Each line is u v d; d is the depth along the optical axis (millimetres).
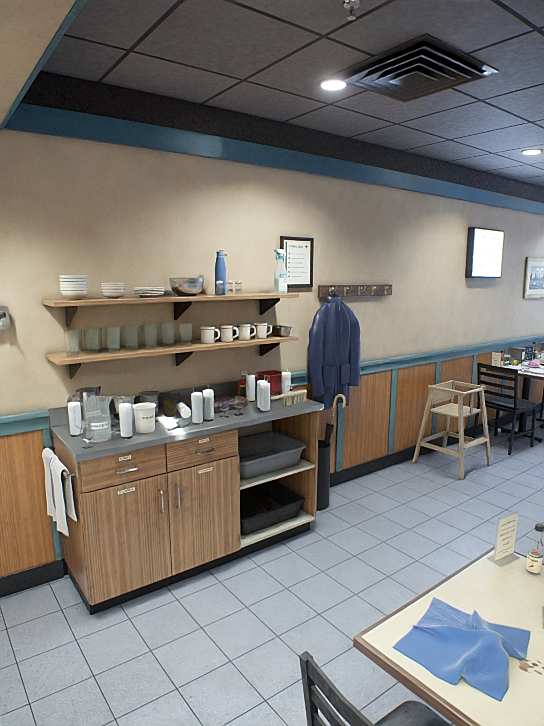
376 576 2777
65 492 2330
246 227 3152
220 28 1926
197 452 2575
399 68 2270
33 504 2592
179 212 2863
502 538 1616
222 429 2653
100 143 2537
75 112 2421
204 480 2648
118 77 2415
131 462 2378
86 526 2285
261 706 1909
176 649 2214
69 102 2402
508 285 5225
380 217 3879
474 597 1443
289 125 3216
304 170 3337
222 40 2031
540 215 5449
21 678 2016
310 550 3050
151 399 2747
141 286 2793
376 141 3633
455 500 3719
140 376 2869
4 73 1614
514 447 4856
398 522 3394
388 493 3851
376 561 2926
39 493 2603
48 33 1347
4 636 2260
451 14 1787
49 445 2593
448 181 4318
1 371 2417
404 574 2792
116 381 2786
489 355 5168
